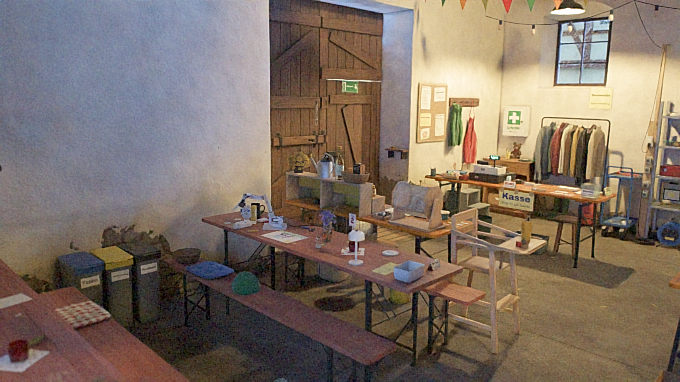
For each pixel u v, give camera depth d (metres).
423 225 4.063
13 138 3.541
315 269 5.357
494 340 3.618
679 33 6.454
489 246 3.556
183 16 4.301
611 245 6.381
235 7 4.646
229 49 4.657
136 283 3.954
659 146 6.423
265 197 3.954
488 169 6.305
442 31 6.946
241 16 4.703
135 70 4.080
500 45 8.099
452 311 4.344
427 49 6.759
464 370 3.399
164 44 4.220
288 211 6.104
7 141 3.518
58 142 3.752
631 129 6.984
